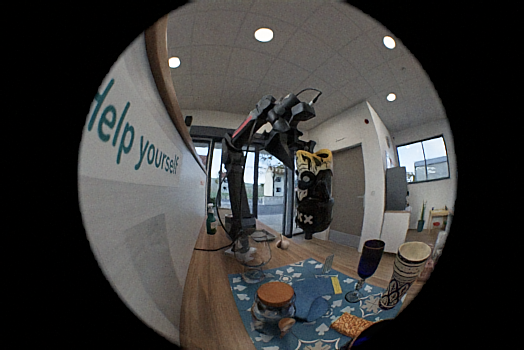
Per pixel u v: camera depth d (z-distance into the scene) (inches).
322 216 9.41
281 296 4.16
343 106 79.07
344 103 74.98
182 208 11.75
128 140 2.34
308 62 45.72
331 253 71.44
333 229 96.31
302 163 9.46
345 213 87.41
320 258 14.38
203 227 26.76
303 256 15.71
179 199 10.73
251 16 17.39
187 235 12.78
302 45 34.38
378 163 59.56
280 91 75.13
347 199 87.57
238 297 7.06
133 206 2.94
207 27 18.84
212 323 3.27
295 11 13.07
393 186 49.64
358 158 79.53
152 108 3.54
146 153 4.04
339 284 7.55
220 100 83.23
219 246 18.02
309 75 56.05
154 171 5.18
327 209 9.31
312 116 10.78
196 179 21.43
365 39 14.23
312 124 118.43
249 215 16.52
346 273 9.23
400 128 72.77
